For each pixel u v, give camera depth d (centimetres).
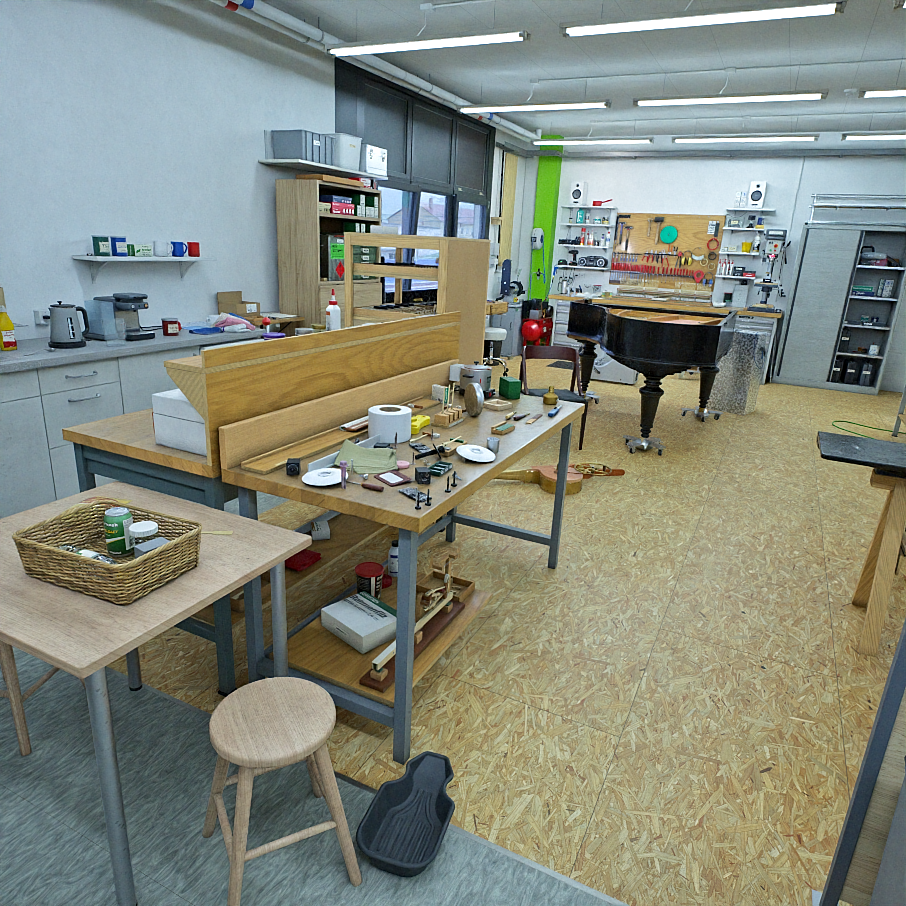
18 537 150.9
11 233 356.7
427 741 213.5
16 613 140.9
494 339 799.6
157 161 428.1
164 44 417.5
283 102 518.1
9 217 354.3
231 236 495.4
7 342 336.2
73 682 232.4
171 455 207.2
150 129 419.5
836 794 200.6
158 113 422.5
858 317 840.8
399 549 182.0
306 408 229.4
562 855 175.8
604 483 458.0
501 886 166.5
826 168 816.5
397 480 196.7
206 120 456.4
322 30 481.8
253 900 159.8
